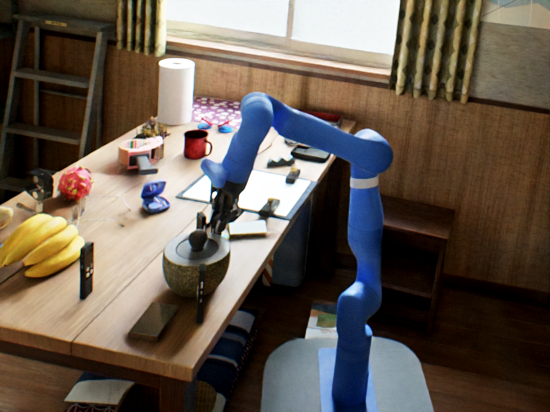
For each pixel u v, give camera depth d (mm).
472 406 2016
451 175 2576
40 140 2824
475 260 2640
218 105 2539
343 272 2680
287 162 2041
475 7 2357
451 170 2572
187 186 1794
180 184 1807
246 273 1414
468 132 2527
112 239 1482
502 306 2580
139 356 1123
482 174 2556
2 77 2784
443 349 2271
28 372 1925
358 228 1475
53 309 1216
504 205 2570
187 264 1261
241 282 1378
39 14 2640
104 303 1252
